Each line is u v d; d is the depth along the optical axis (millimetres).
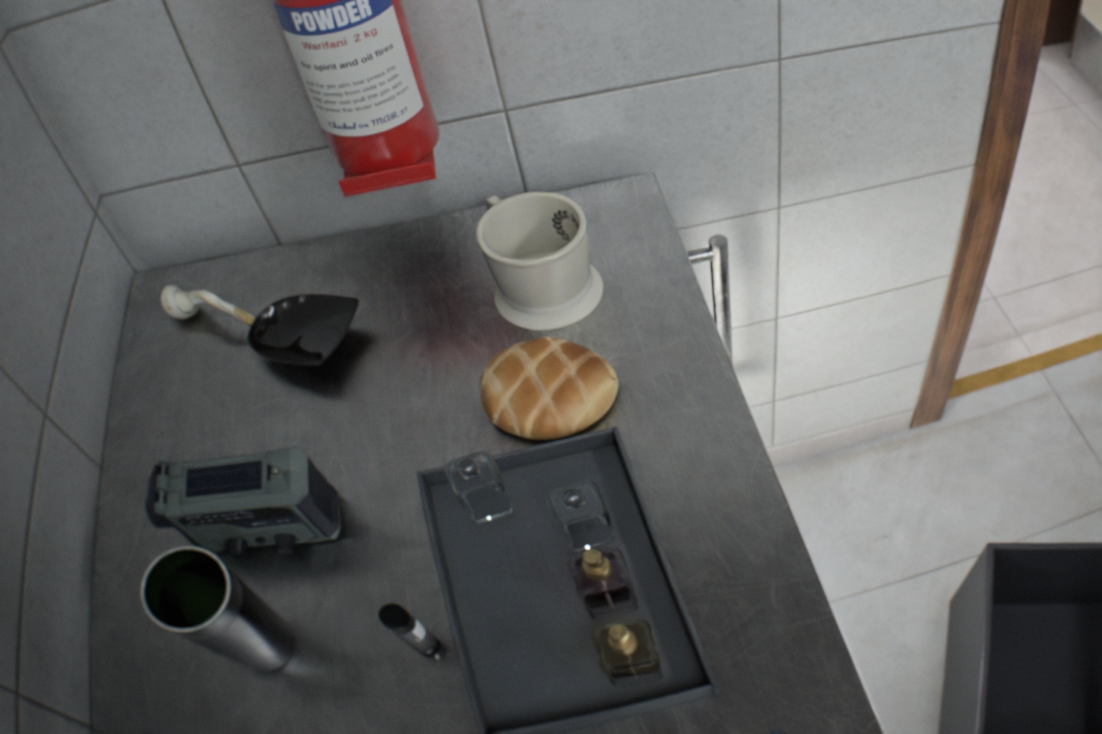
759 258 1251
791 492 1631
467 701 573
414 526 702
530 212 892
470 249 962
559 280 835
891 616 1402
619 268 927
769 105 1069
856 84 1078
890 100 1109
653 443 760
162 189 941
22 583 537
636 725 555
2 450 588
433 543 659
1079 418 1683
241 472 650
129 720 533
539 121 1008
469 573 662
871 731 535
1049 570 1248
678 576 656
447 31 904
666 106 1035
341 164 859
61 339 751
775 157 1128
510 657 601
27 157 765
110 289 892
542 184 1070
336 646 609
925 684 1286
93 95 839
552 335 863
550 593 646
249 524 648
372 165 844
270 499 633
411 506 718
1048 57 2682
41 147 799
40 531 597
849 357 1481
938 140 1177
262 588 649
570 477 732
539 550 677
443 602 644
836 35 1022
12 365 648
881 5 1007
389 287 925
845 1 992
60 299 771
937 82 1107
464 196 1055
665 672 587
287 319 887
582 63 969
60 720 489
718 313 1123
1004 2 1041
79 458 712
